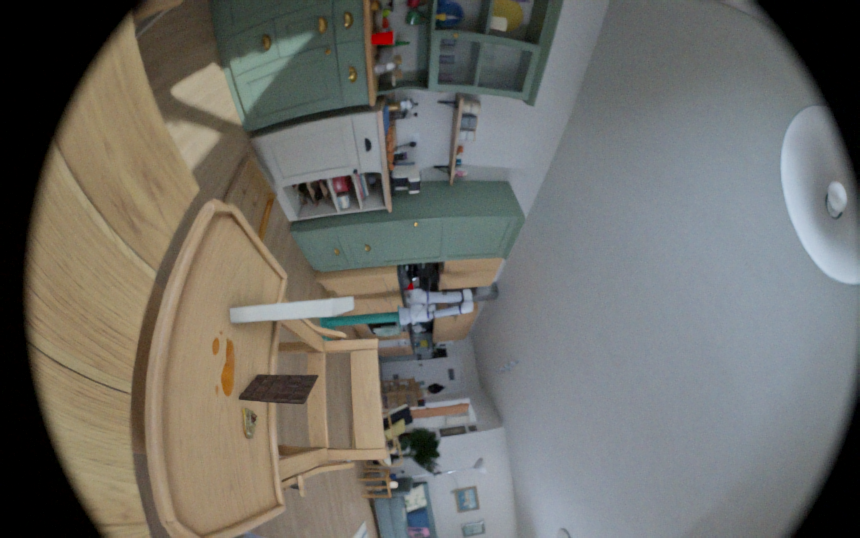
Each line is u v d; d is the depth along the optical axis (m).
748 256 0.491
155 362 0.114
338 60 0.773
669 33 0.384
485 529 3.038
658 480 0.860
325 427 0.577
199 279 0.206
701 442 0.649
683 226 0.860
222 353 0.239
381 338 4.061
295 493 1.100
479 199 2.047
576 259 1.914
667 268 1.013
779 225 0.292
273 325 0.393
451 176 1.933
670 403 0.944
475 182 2.163
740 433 0.419
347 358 3.149
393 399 4.581
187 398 0.153
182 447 0.118
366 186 1.660
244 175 1.040
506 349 3.832
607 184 1.394
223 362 0.237
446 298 2.806
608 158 1.314
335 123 1.110
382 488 2.764
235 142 0.885
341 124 1.127
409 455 3.521
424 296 2.700
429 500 3.154
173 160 0.129
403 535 2.324
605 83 1.063
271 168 1.236
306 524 1.030
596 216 1.582
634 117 0.965
